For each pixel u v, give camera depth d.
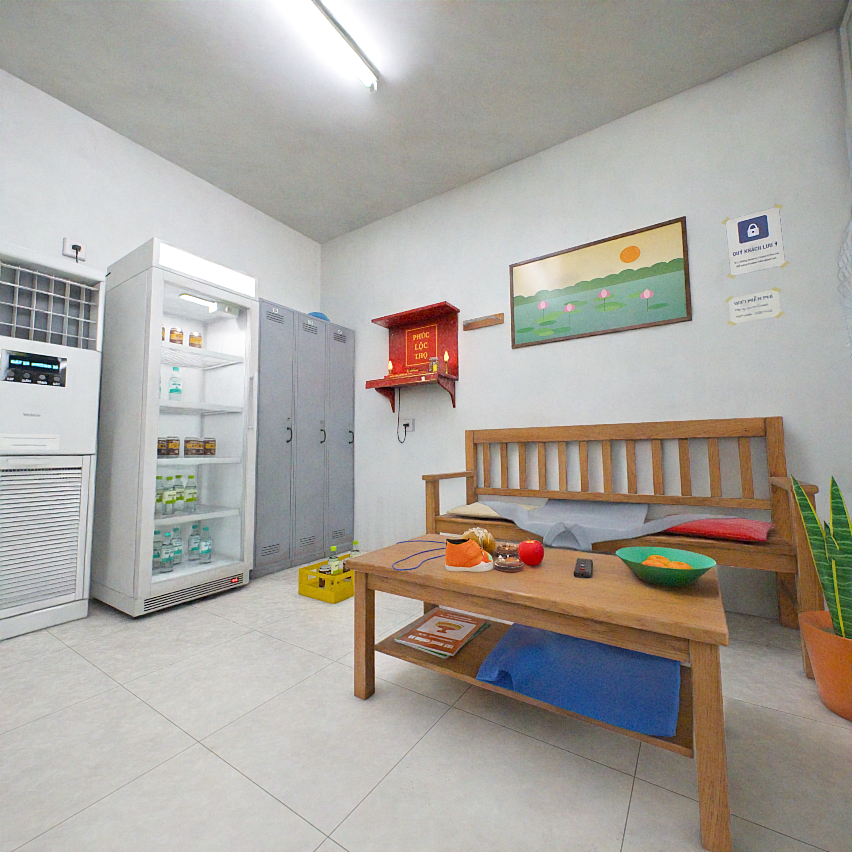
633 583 1.044
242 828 0.837
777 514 1.790
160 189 2.601
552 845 0.794
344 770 0.988
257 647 1.623
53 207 2.151
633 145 2.299
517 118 2.344
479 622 1.433
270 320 2.706
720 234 2.047
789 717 1.166
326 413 3.078
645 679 1.074
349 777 0.966
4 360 1.750
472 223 2.851
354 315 3.436
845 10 1.741
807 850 0.779
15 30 1.831
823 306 1.819
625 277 2.272
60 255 2.165
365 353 3.340
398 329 3.147
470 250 2.847
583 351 2.382
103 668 1.474
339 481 3.153
